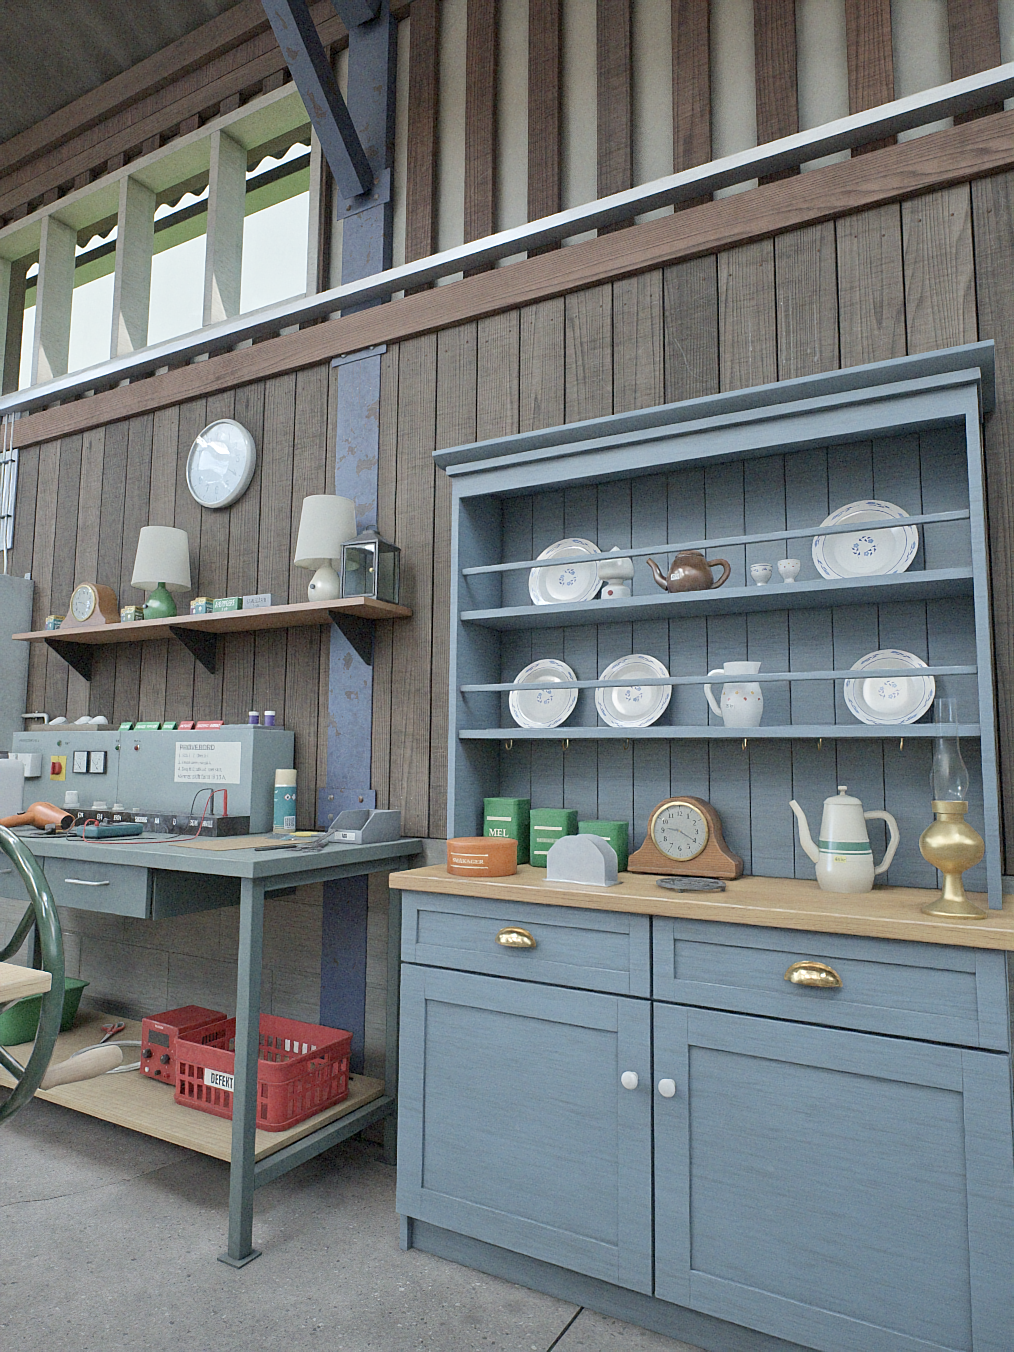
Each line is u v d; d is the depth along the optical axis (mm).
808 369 2166
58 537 3668
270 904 2885
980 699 1688
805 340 2176
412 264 2743
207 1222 2132
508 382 2609
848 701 1989
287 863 2102
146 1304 1808
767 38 2304
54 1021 929
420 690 2663
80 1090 2443
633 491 2349
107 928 3281
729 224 2278
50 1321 1749
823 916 1593
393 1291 1863
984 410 1943
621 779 2290
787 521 2137
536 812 2236
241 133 3407
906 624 1981
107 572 3481
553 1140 1849
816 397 1880
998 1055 1459
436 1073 2007
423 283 2802
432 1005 2030
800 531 1907
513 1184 1886
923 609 1967
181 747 2878
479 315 2666
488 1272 1930
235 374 3174
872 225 2121
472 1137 1946
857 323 2117
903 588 1847
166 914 2263
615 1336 1724
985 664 1690
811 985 1590
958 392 1758
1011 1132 1440
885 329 2084
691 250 2325
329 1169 2415
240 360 3168
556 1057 1864
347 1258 1985
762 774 2110
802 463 2132
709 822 2049
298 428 3027
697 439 2026
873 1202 1538
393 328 2819
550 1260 1819
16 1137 2591
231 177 3424
